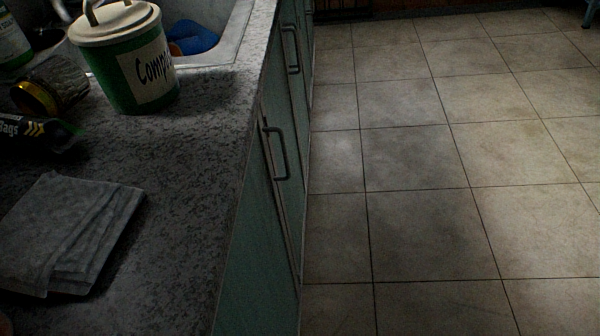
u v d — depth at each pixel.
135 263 0.443
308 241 1.484
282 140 0.793
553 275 1.279
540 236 1.387
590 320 1.168
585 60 2.125
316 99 2.135
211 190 0.513
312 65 2.102
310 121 1.821
